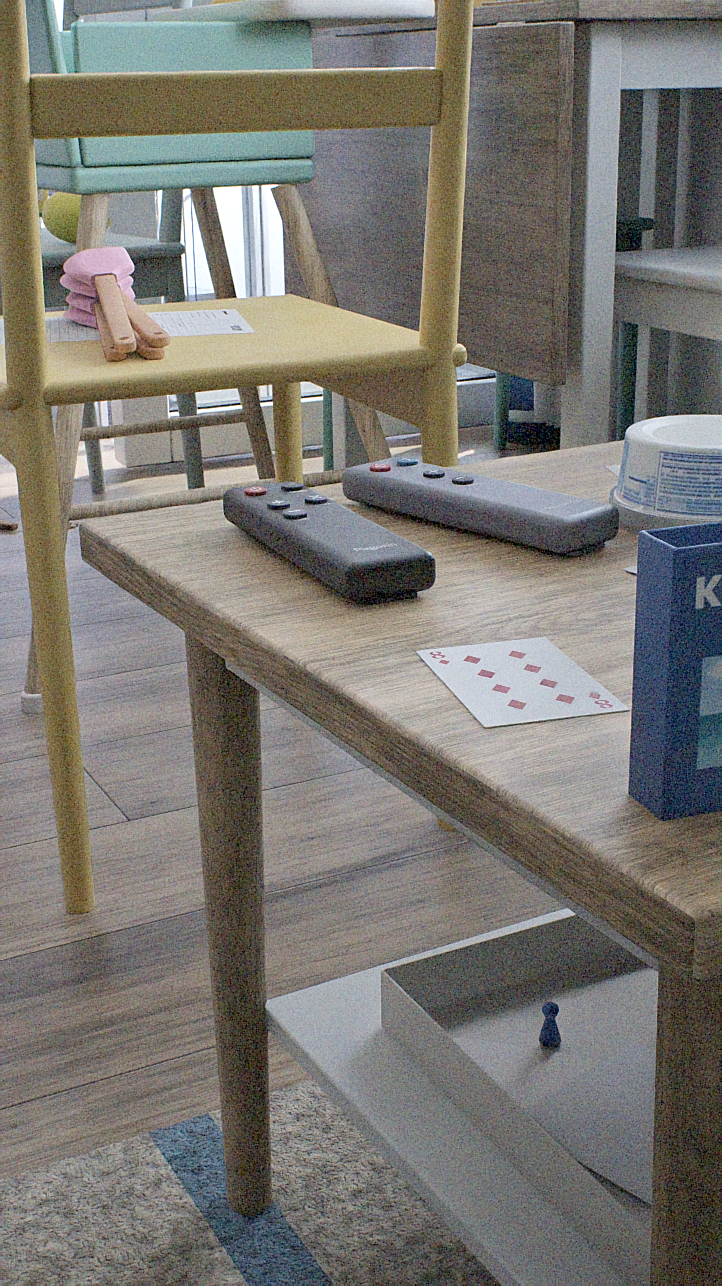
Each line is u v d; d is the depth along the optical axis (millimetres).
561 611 722
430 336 1383
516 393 3063
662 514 827
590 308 1906
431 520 862
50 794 1612
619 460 1001
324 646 683
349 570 726
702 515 818
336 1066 903
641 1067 888
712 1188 559
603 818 520
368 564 728
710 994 533
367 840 1500
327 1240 979
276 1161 1052
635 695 523
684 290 1911
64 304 2277
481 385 3177
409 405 1450
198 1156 1059
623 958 1003
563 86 1772
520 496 834
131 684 1902
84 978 1279
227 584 771
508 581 766
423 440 1418
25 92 1164
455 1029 932
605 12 1769
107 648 2025
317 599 745
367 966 1288
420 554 739
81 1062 1169
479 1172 813
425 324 1383
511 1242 764
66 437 1809
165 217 2333
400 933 1336
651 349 2758
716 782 519
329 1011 957
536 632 695
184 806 1579
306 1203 1012
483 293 1976
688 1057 545
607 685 633
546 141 1804
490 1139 836
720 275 1835
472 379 3186
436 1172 814
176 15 2003
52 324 1560
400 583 735
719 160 2642
